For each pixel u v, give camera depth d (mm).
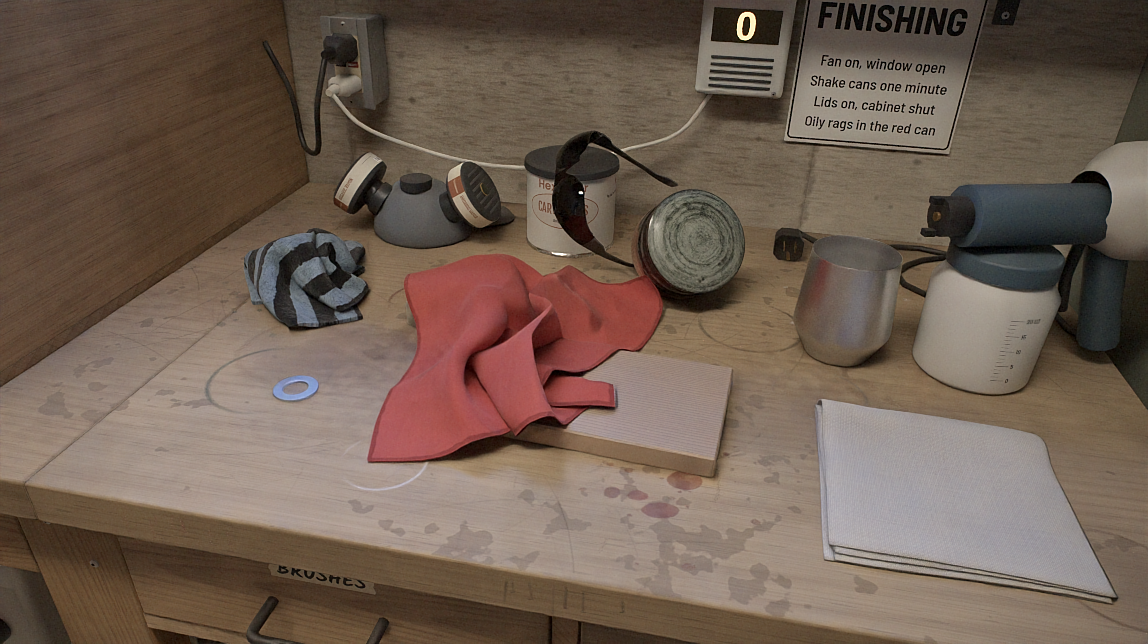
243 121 950
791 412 663
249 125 962
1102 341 720
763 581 502
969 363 679
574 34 952
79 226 725
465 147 1051
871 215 985
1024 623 478
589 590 499
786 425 647
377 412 648
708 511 556
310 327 765
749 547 527
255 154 982
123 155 767
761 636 488
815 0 879
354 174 908
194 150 869
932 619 479
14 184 653
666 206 780
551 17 948
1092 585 497
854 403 677
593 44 954
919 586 502
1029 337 660
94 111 726
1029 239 646
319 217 1007
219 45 889
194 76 854
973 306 658
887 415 633
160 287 829
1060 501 567
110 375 685
